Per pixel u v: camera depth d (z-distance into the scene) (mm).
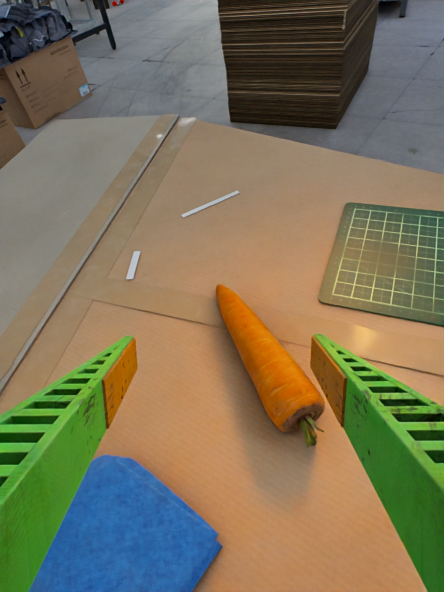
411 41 2683
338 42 1718
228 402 451
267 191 727
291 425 388
